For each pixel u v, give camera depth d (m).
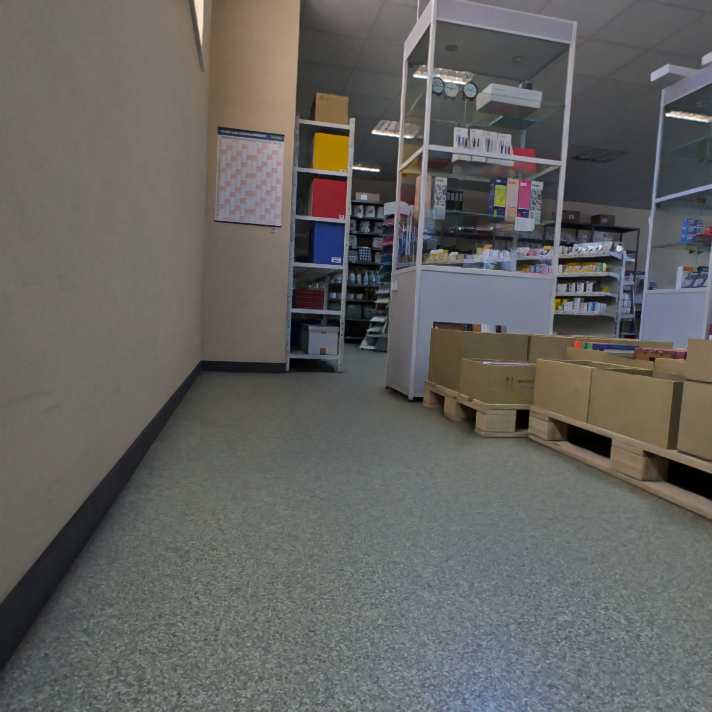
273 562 1.044
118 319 1.344
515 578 1.030
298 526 1.226
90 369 1.109
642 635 0.859
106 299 1.219
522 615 0.900
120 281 1.351
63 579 0.937
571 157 7.744
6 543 0.728
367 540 1.170
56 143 0.864
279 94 4.099
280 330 4.261
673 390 1.556
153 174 1.771
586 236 10.079
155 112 1.764
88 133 1.035
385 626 0.847
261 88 4.068
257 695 0.680
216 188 4.063
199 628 0.816
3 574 0.721
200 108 3.373
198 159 3.366
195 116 3.079
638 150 7.295
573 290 5.649
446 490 1.543
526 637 0.837
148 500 1.339
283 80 4.096
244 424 2.288
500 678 0.737
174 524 1.200
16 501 0.757
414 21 4.418
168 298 2.236
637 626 0.884
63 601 0.869
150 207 1.738
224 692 0.682
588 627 0.874
